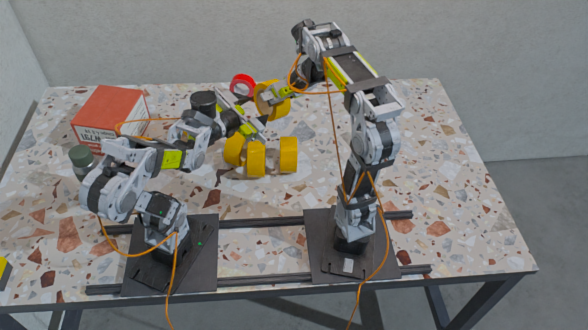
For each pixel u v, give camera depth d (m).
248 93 1.477
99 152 1.280
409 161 1.332
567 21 1.788
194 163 0.917
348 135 1.400
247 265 1.063
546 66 1.970
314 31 0.921
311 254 1.063
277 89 1.016
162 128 1.386
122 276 1.028
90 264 1.046
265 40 1.691
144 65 1.712
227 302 1.842
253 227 1.138
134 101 1.274
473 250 1.120
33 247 1.070
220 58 1.730
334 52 0.845
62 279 1.016
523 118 2.230
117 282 1.017
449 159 1.345
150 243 0.971
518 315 1.854
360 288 1.091
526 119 2.239
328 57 0.840
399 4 1.639
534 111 2.198
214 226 1.107
